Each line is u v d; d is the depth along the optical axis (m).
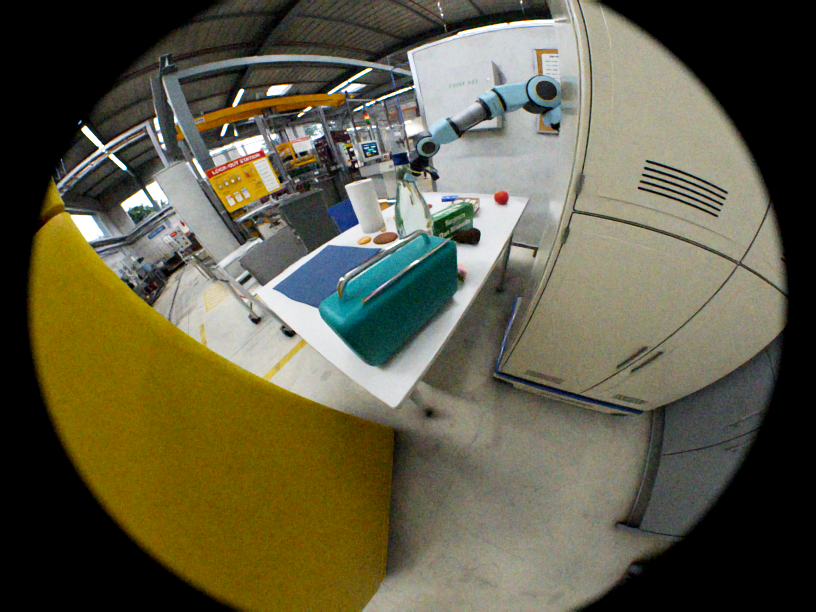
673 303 0.205
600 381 0.478
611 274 0.264
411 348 0.351
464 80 0.700
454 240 0.607
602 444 0.532
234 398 0.195
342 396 1.006
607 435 0.550
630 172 0.145
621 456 0.452
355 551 0.264
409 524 0.493
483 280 0.450
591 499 0.377
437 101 0.976
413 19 1.847
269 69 2.640
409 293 0.280
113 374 0.065
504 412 0.790
